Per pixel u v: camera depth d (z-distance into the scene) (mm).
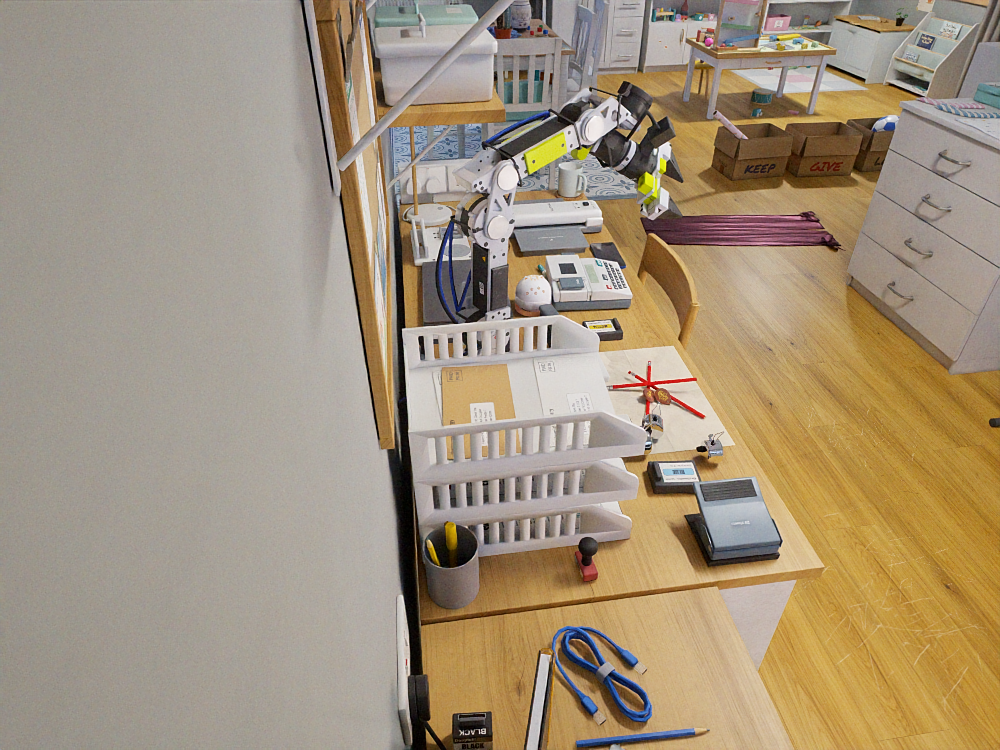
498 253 1151
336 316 499
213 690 177
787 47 5377
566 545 1056
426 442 883
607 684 863
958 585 1857
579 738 821
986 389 2570
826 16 7117
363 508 563
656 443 1250
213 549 187
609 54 6649
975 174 2420
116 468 134
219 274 215
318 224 448
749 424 2410
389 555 787
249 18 294
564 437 917
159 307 164
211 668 177
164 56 183
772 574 1016
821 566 1025
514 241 1957
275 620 246
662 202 1201
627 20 6486
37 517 106
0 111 106
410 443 880
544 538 1038
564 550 1052
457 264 1793
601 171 4516
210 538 185
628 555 1044
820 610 1795
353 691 418
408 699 756
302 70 439
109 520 130
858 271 3112
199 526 177
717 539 1013
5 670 96
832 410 2472
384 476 819
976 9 5671
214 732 175
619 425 920
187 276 185
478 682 879
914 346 2809
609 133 1174
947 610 1793
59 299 119
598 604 973
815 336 2874
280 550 263
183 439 172
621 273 1705
